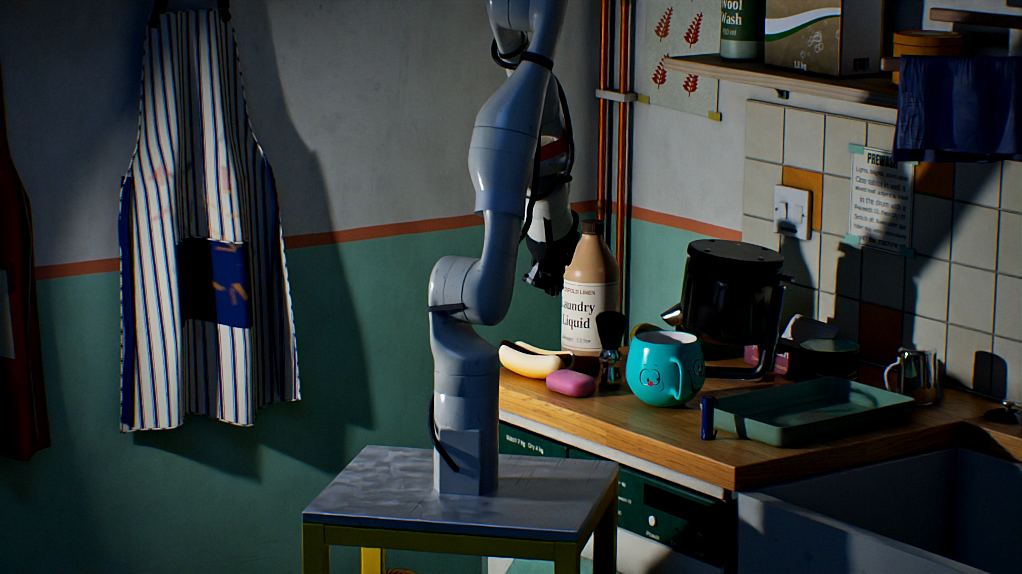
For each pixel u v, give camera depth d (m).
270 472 4.618
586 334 4.302
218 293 4.423
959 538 4.062
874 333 4.392
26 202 4.205
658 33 4.774
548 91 3.783
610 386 4.224
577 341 4.310
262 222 4.482
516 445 4.269
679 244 4.798
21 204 4.194
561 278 4.152
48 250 4.278
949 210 4.218
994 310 4.165
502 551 3.522
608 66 4.908
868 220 4.370
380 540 3.554
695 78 4.704
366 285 4.673
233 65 4.393
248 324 4.424
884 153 4.322
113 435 4.412
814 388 4.157
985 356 4.190
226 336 4.433
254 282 4.490
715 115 4.670
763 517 3.747
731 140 4.648
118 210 4.344
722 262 4.181
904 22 4.267
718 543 3.879
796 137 4.494
